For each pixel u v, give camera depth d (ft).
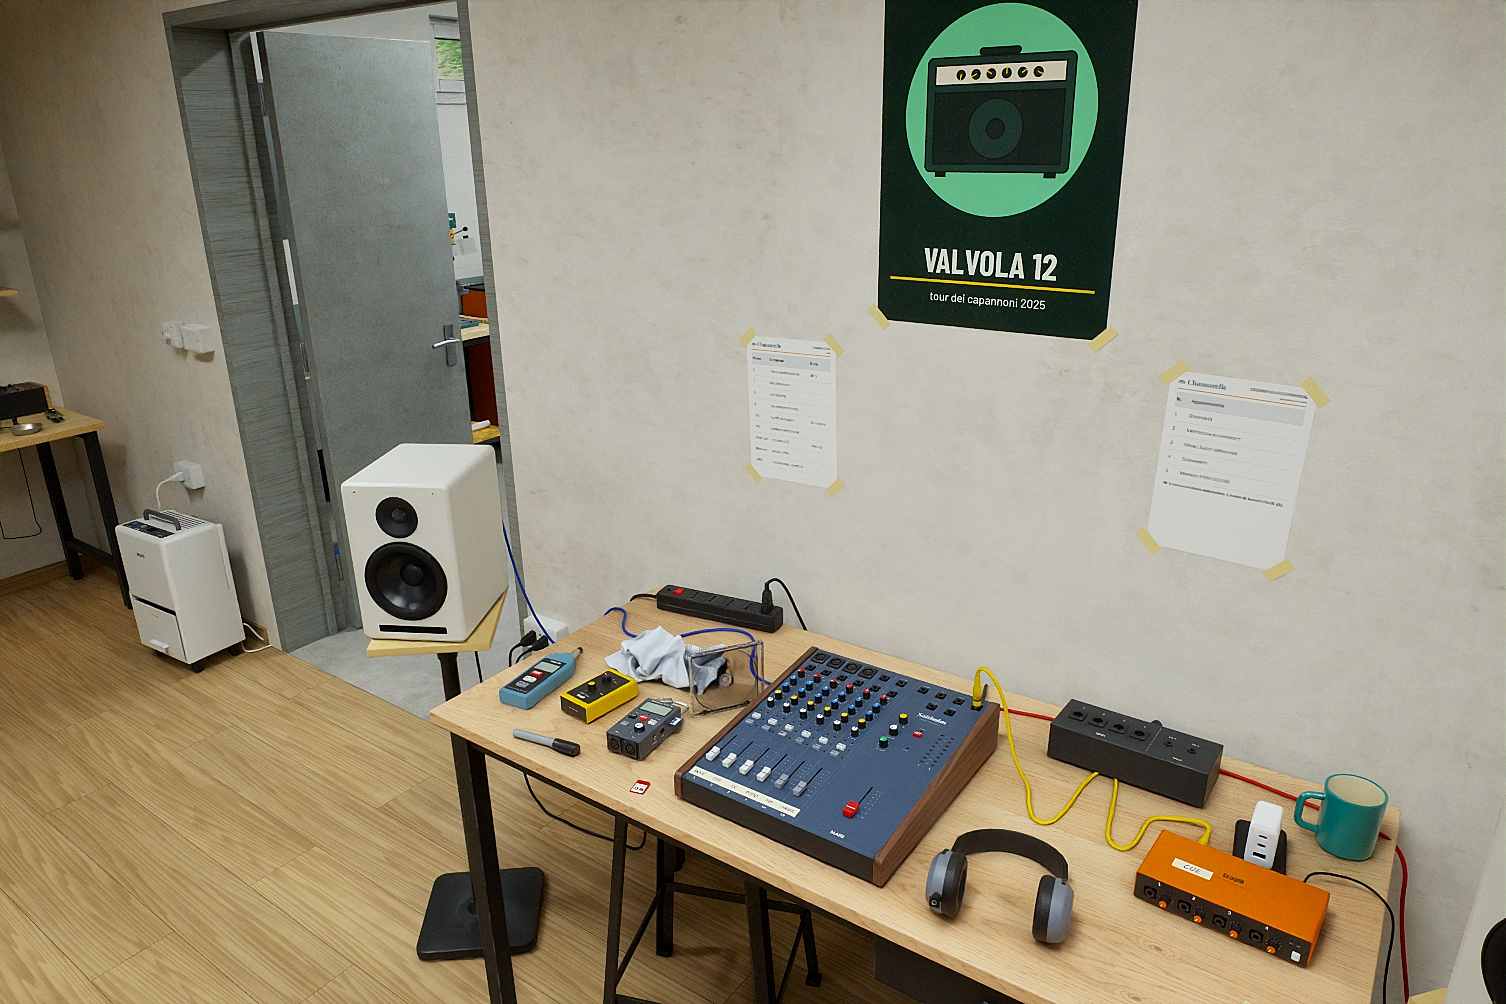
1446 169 4.291
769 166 6.250
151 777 9.673
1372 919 4.330
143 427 12.581
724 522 7.319
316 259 11.198
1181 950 4.197
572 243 7.402
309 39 10.653
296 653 12.002
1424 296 4.471
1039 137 5.252
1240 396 5.043
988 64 5.295
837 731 5.411
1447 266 4.389
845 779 5.058
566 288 7.570
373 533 6.309
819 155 6.028
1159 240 5.058
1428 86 4.244
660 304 7.081
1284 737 5.403
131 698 11.075
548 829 8.878
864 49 5.672
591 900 8.036
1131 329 5.264
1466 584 4.695
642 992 7.153
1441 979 5.272
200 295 10.802
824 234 6.163
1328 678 5.183
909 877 4.655
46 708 10.892
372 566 6.369
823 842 4.710
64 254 12.522
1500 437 4.453
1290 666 5.279
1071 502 5.732
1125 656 5.807
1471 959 3.442
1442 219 4.350
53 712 10.813
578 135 7.073
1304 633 5.190
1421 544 4.759
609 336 7.454
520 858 8.521
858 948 7.511
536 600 8.877
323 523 12.092
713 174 6.508
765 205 6.348
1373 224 4.506
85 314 12.652
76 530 14.333
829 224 6.123
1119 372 5.364
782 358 6.606
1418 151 4.331
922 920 4.396
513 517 8.730
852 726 5.440
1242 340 4.966
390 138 11.667
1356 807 4.581
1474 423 4.496
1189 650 5.575
